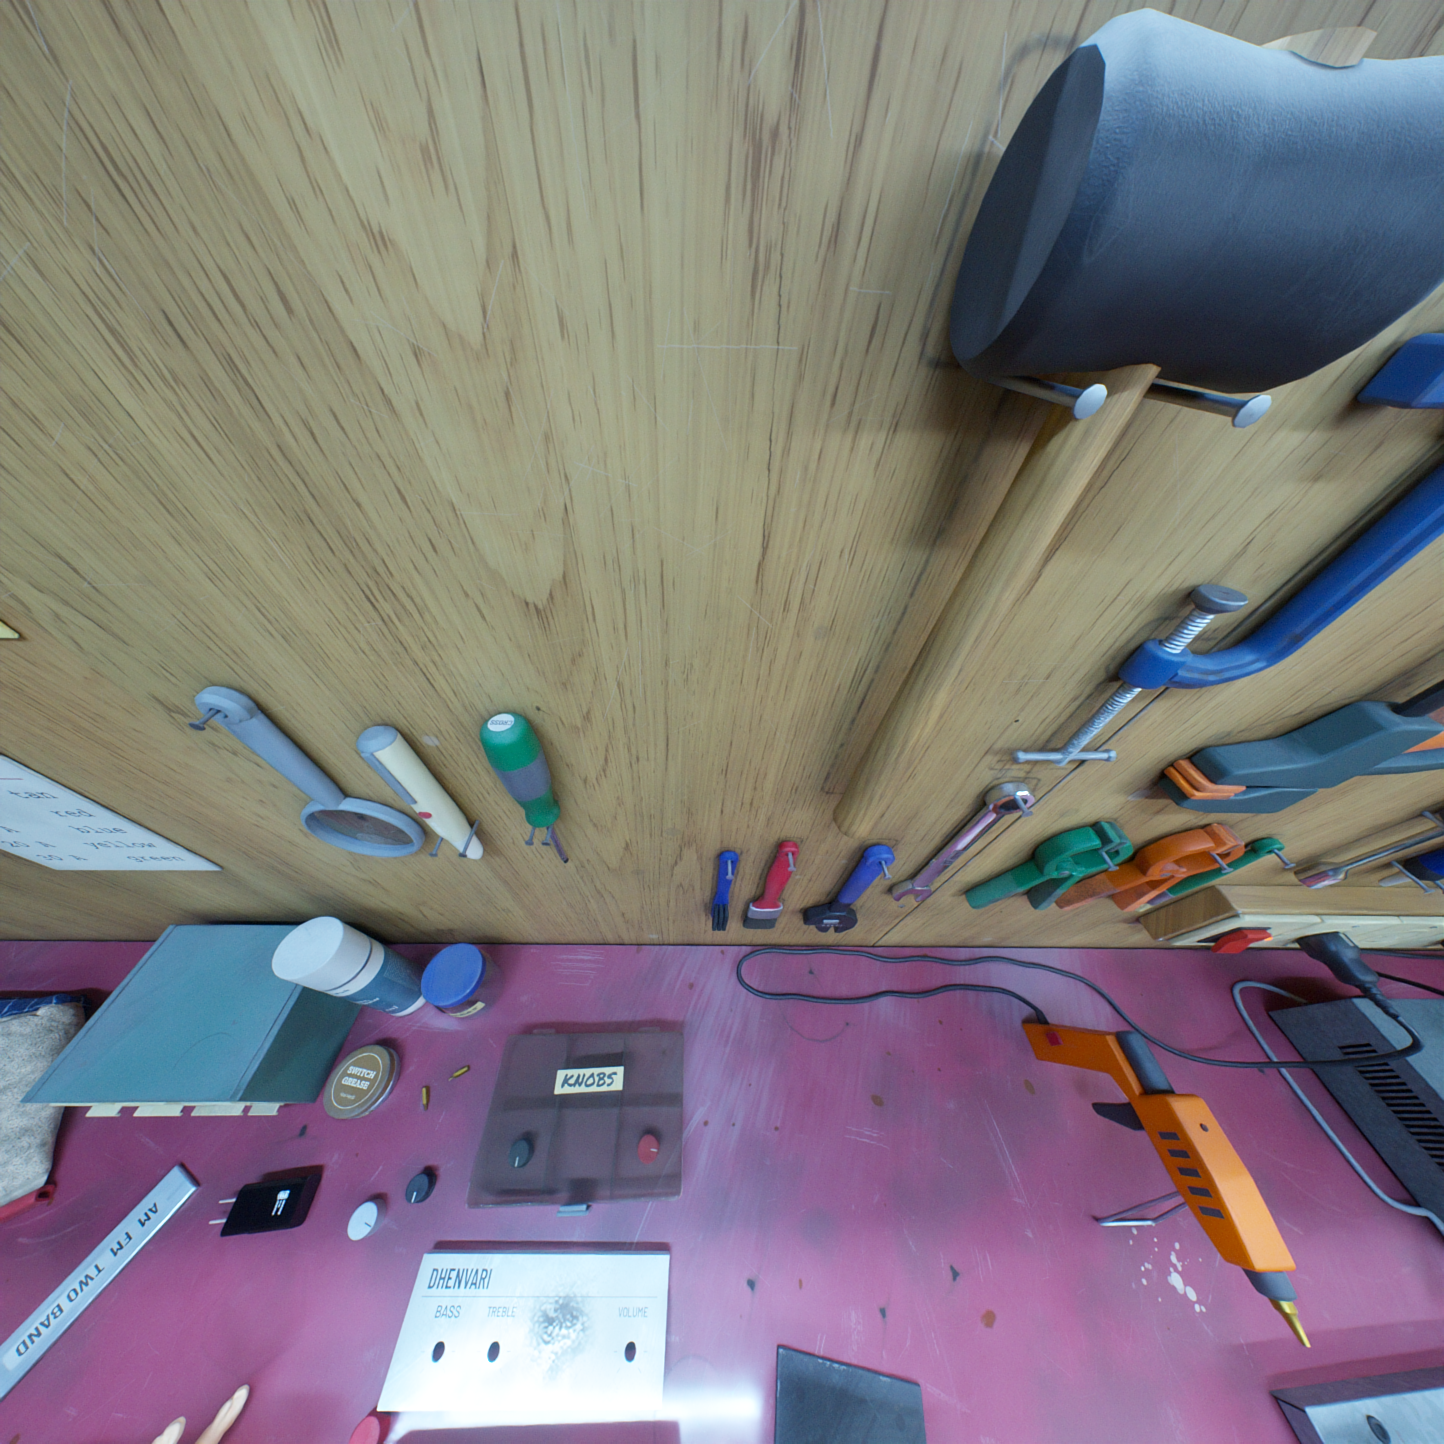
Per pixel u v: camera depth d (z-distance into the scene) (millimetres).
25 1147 391
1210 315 88
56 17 86
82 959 520
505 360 126
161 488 151
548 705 233
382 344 123
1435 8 86
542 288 115
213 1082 370
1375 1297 384
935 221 107
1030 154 86
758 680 220
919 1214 406
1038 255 84
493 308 118
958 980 550
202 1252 370
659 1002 517
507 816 320
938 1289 375
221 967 431
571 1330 342
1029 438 141
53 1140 406
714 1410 329
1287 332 90
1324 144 72
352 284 114
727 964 550
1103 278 82
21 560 170
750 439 141
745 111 95
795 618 192
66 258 110
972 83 92
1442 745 228
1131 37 69
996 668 215
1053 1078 484
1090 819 328
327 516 158
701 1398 333
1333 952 423
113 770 274
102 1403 319
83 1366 330
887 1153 434
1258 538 167
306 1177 391
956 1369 347
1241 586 182
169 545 166
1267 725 249
